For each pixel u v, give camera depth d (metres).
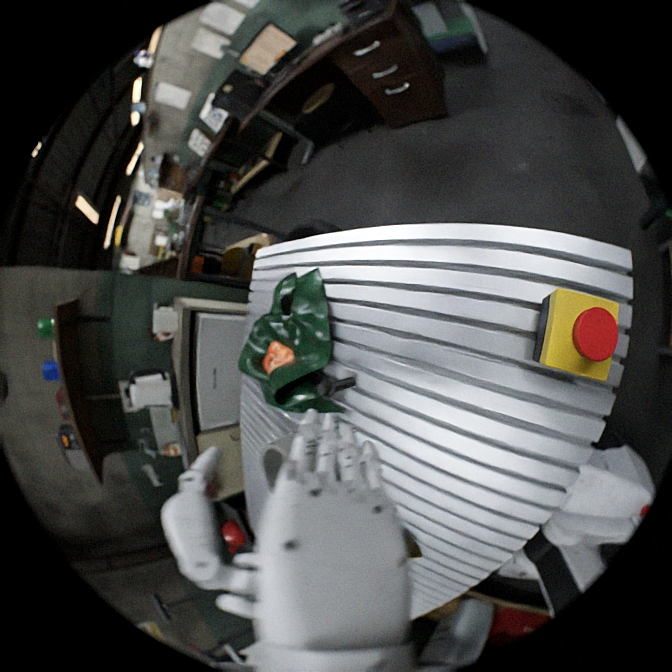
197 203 0.875
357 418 0.301
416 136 0.860
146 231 3.488
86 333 0.496
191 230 0.907
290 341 0.391
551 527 0.192
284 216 1.724
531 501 0.130
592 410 0.099
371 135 1.077
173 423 0.850
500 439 0.169
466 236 0.200
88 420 0.471
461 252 0.206
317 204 1.421
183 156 1.774
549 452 0.126
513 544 0.117
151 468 0.797
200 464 0.090
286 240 1.260
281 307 0.436
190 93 0.750
